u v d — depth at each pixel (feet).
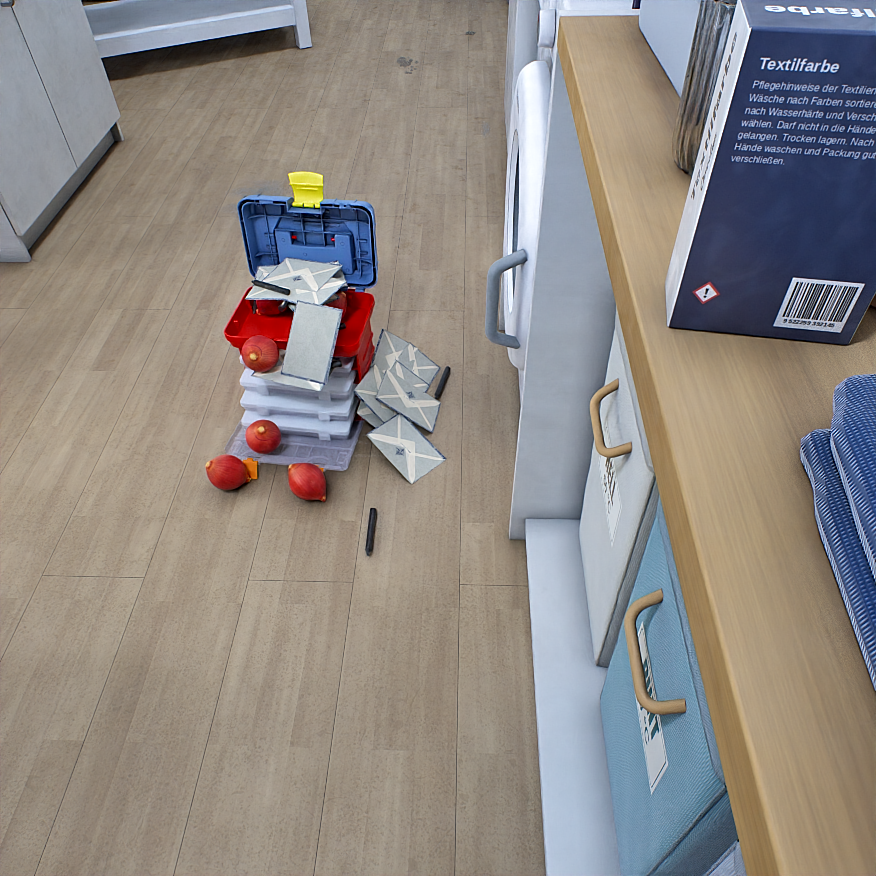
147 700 3.700
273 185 7.528
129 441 4.988
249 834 3.256
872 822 0.648
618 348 2.919
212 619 4.016
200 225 6.994
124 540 4.404
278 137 8.335
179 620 4.016
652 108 1.737
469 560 4.250
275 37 10.745
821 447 0.884
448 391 5.272
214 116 8.787
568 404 3.484
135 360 5.595
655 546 2.323
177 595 4.128
